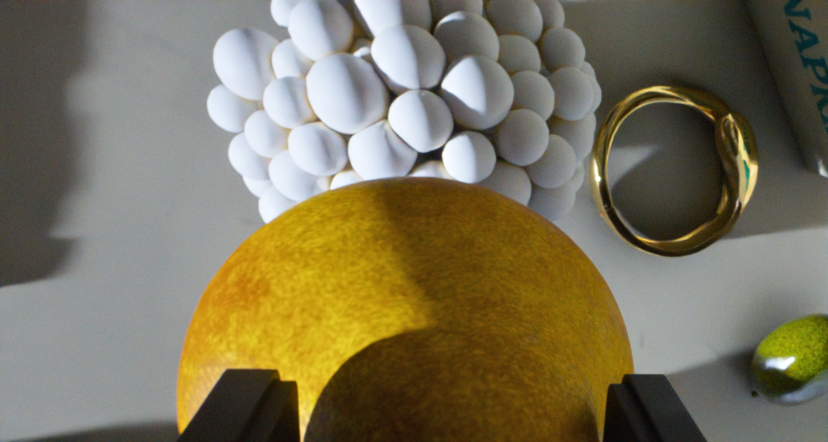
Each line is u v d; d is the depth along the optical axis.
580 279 0.131
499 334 0.104
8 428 0.267
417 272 0.111
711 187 0.344
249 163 0.218
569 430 0.099
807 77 0.310
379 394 0.097
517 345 0.103
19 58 0.233
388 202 0.121
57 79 0.239
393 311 0.105
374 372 0.099
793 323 0.360
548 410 0.097
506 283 0.115
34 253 0.252
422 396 0.094
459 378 0.095
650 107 0.319
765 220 0.362
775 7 0.300
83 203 0.253
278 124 0.211
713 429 0.394
